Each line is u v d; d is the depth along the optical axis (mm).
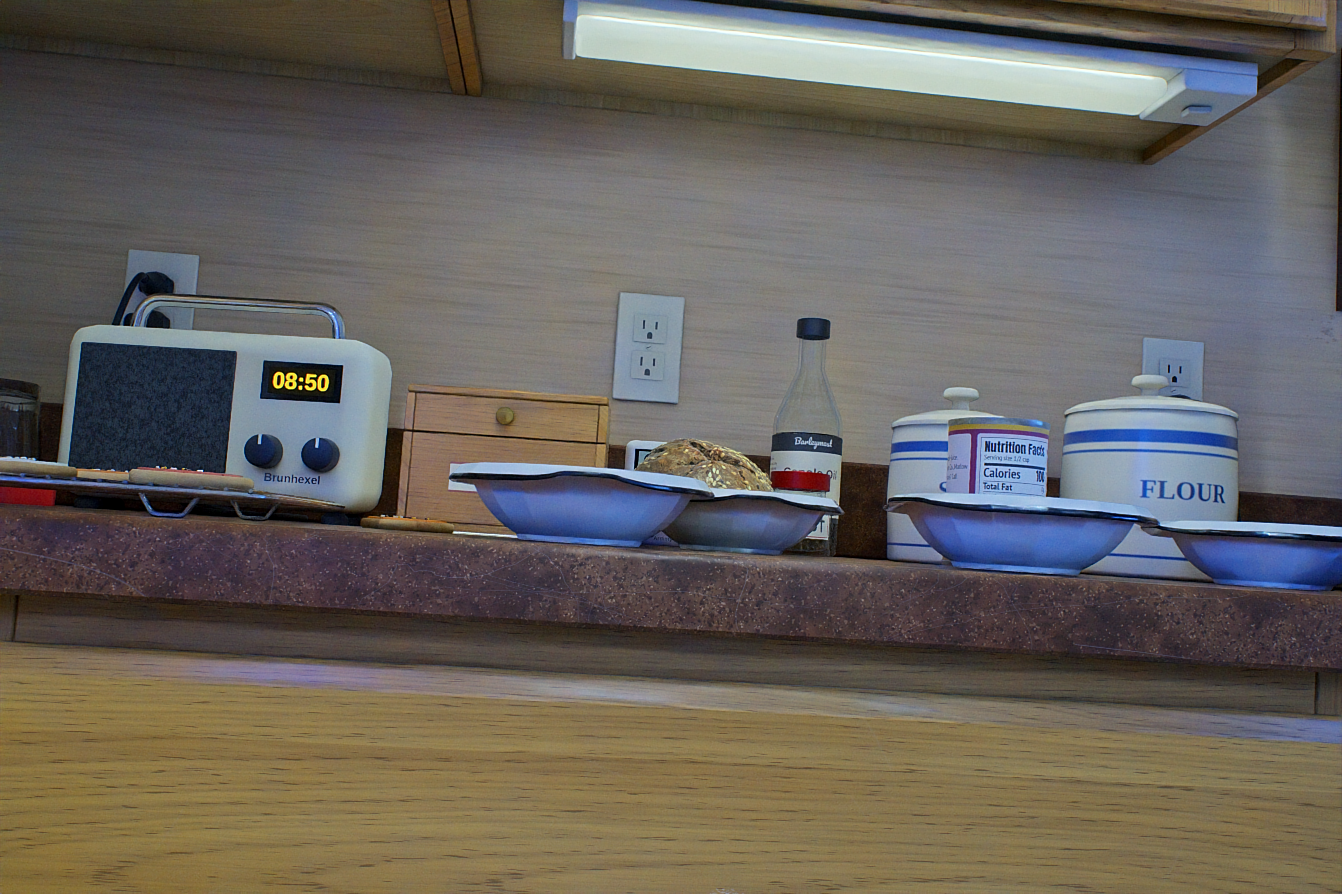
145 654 561
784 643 608
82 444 948
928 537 738
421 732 565
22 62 1181
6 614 570
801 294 1243
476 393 1009
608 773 573
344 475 941
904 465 1051
